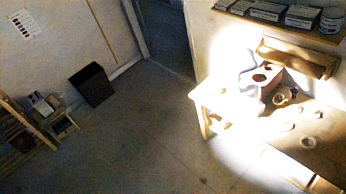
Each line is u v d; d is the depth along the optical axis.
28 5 2.543
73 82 3.265
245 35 1.960
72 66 3.193
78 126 3.232
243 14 1.613
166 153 2.660
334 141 1.580
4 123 2.814
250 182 2.257
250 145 2.236
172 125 2.899
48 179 2.772
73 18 2.925
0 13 2.408
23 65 2.770
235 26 1.978
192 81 3.330
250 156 2.426
